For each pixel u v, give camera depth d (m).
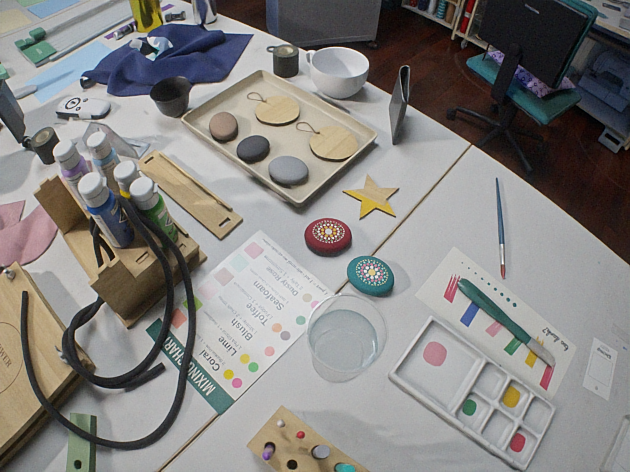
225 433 0.388
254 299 0.470
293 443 0.350
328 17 1.976
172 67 0.657
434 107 1.997
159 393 0.404
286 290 0.478
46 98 0.674
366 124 0.639
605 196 1.767
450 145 0.626
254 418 0.399
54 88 0.692
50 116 0.642
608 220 1.680
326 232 0.503
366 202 0.549
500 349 0.449
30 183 0.552
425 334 0.453
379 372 0.432
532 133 1.801
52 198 0.443
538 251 0.527
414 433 0.396
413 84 2.096
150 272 0.432
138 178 0.382
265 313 0.462
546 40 1.098
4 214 0.514
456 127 1.924
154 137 0.607
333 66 0.682
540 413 0.402
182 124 0.624
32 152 0.590
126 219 0.397
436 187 0.577
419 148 0.617
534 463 0.373
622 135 1.928
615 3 1.436
